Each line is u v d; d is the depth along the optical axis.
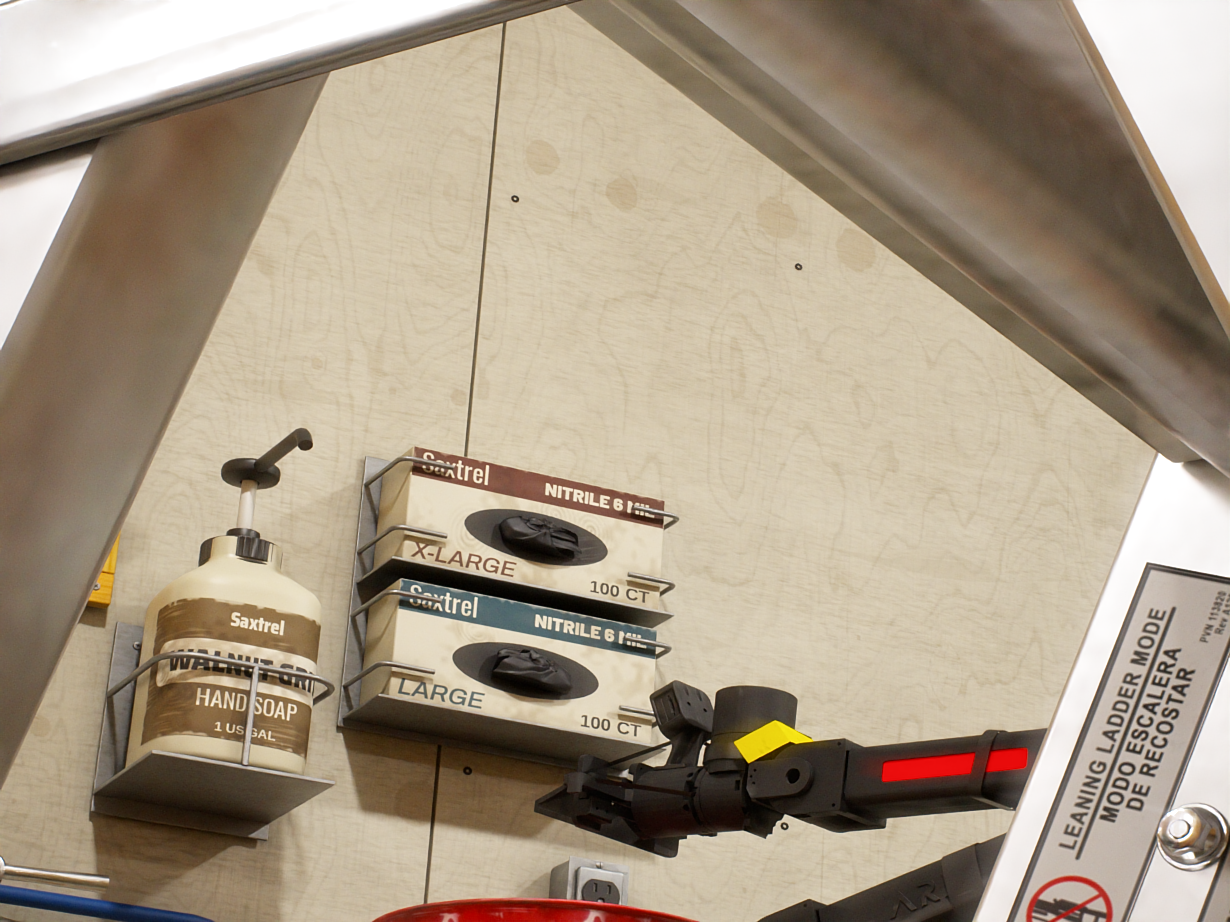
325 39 0.374
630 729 2.784
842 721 2.975
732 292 3.105
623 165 3.105
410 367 2.916
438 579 2.781
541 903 2.358
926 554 3.089
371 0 0.372
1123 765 0.732
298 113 0.417
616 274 3.053
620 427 2.990
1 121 0.401
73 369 0.396
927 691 3.029
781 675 2.965
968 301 0.677
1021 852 0.737
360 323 2.910
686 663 2.925
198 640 2.573
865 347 3.150
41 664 0.401
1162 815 0.721
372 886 2.708
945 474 3.135
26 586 0.397
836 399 3.111
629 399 3.006
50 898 2.549
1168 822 0.712
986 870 2.259
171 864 2.638
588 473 2.956
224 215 0.410
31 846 2.592
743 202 3.152
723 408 3.049
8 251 0.396
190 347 0.410
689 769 2.476
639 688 2.803
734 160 3.167
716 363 3.065
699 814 2.450
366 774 2.745
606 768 2.509
